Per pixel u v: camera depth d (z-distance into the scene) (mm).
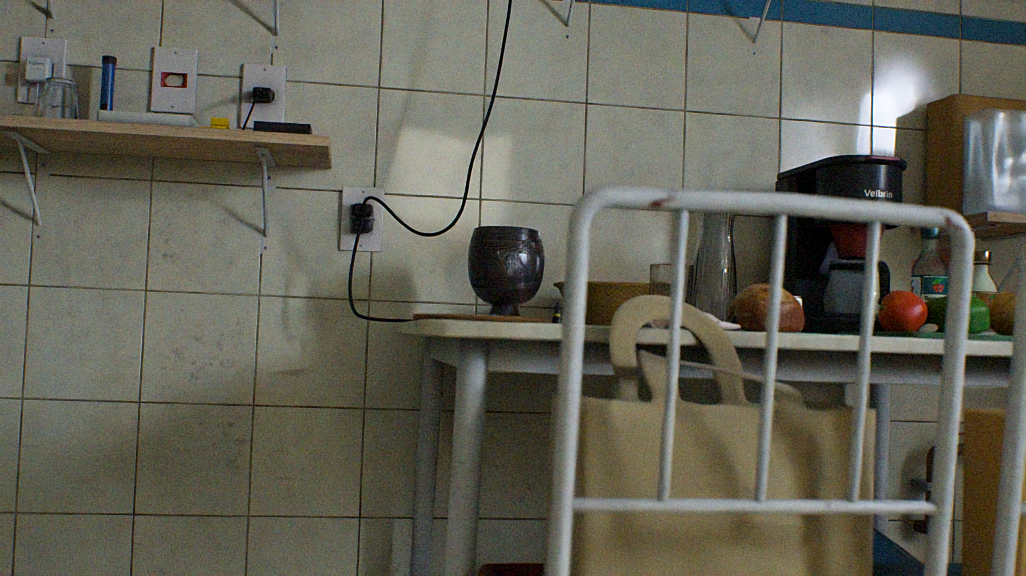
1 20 1709
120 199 1728
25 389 1688
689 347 1204
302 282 1772
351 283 1680
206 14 1766
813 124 1943
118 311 1719
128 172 1732
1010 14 2026
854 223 1668
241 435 1743
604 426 911
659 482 842
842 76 1958
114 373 1713
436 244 1813
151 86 1745
